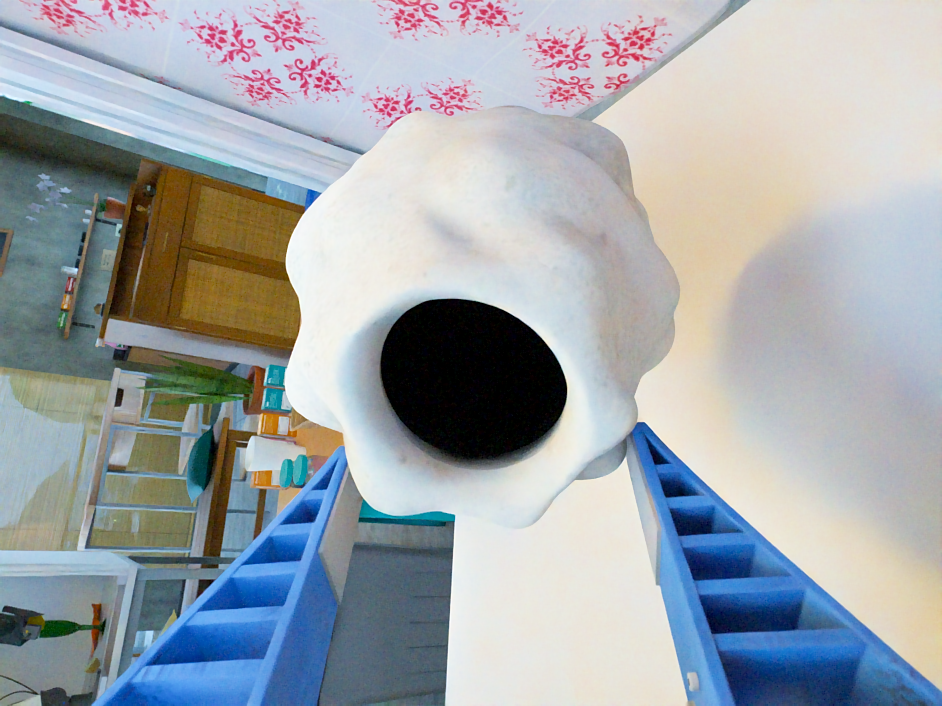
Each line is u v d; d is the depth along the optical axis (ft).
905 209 0.909
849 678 0.385
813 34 1.090
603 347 0.468
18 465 17.083
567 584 1.361
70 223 19.172
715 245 1.184
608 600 1.254
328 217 0.540
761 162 1.131
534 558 1.470
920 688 0.342
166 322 11.421
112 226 19.746
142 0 1.338
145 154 19.135
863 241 0.951
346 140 1.767
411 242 0.477
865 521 0.880
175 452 19.069
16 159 18.831
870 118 0.978
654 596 1.160
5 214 18.376
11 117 17.626
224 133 1.587
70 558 8.013
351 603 5.227
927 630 0.799
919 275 0.878
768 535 0.995
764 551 0.434
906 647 0.815
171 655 0.429
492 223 0.489
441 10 1.309
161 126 1.530
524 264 0.454
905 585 0.827
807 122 1.068
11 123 17.884
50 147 18.909
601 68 1.433
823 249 1.002
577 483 1.390
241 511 13.261
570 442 0.485
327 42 1.436
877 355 0.905
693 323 1.195
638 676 1.160
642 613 1.177
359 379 0.489
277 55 1.473
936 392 0.835
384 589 5.402
